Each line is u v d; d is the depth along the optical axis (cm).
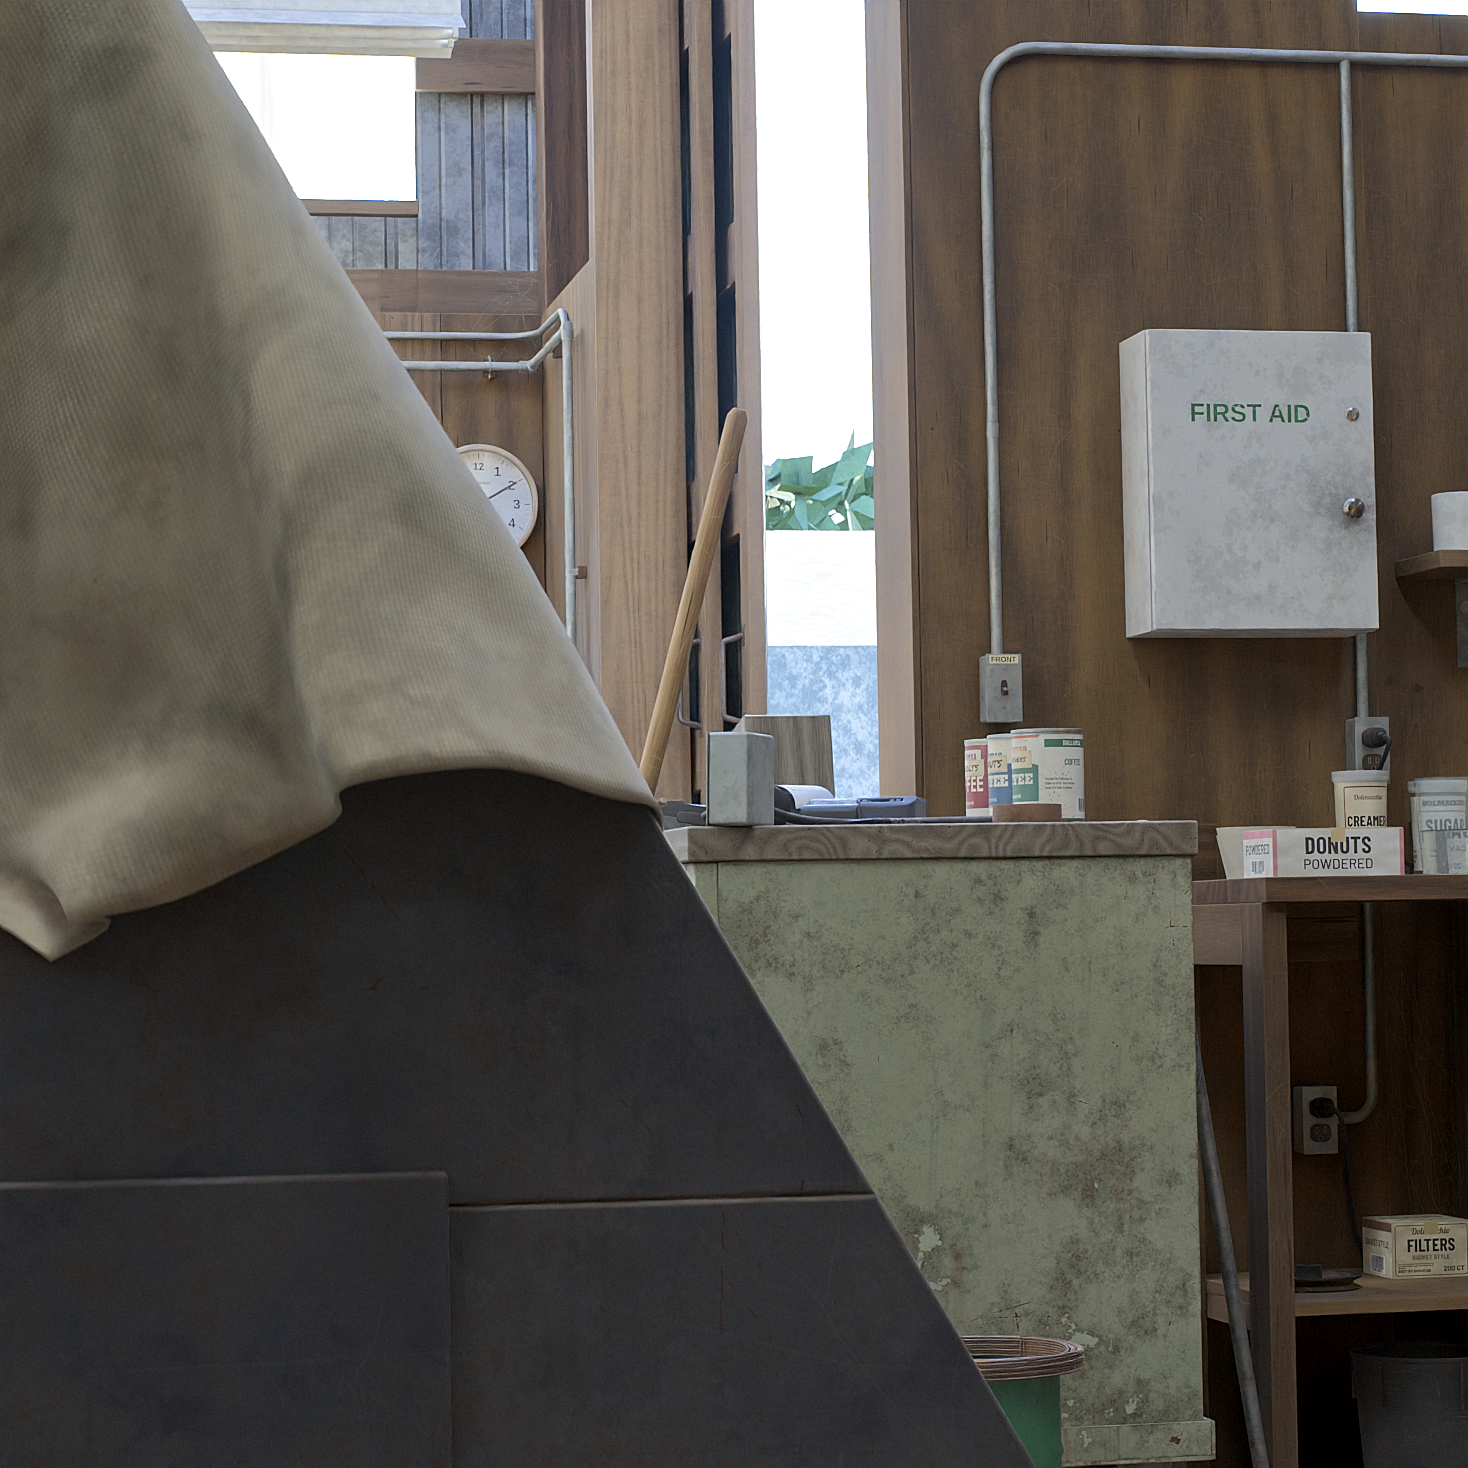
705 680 871.8
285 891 159.5
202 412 156.8
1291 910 587.8
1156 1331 488.9
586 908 161.9
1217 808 589.7
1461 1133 586.6
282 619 154.2
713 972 162.8
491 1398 160.0
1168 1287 489.5
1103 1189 488.6
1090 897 490.4
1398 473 598.4
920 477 583.5
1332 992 591.7
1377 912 593.8
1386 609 596.8
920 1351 163.6
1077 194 590.8
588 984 161.7
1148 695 588.6
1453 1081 589.7
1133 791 587.3
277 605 154.7
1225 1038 587.9
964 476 584.8
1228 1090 587.6
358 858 160.2
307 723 152.1
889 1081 484.0
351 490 154.4
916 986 485.3
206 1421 156.9
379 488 155.4
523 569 161.3
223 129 157.1
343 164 981.7
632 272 886.4
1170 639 589.7
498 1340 160.2
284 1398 157.5
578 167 975.2
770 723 595.0
